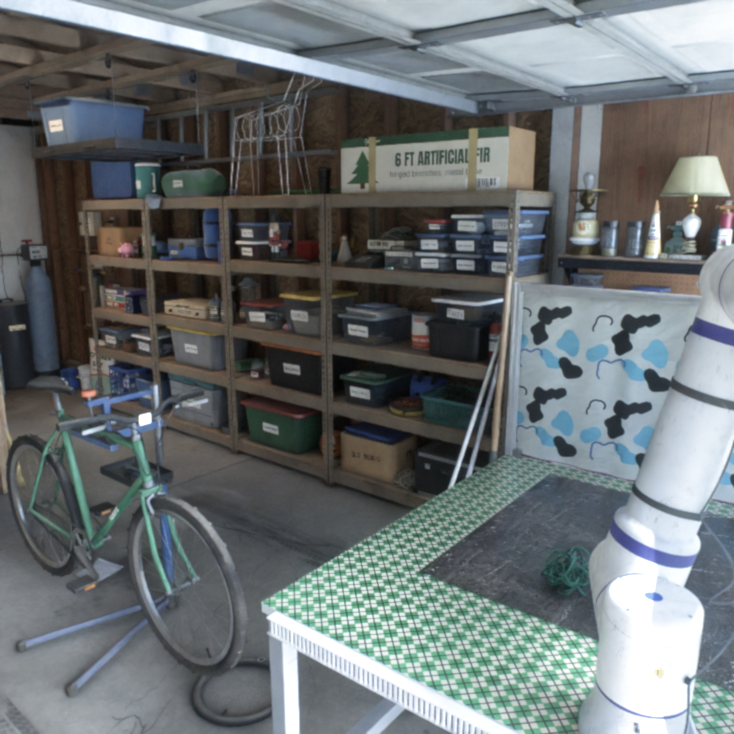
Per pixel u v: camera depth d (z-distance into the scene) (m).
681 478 1.155
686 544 1.184
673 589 1.121
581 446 2.398
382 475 4.068
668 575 1.186
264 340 4.432
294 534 3.631
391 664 1.365
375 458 4.077
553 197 3.456
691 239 2.978
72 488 2.756
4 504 3.983
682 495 1.160
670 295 2.084
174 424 5.279
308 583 1.667
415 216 4.184
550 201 3.440
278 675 1.612
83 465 4.612
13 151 6.741
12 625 2.804
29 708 2.327
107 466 2.766
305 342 4.193
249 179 5.065
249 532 3.652
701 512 1.166
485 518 2.024
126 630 2.781
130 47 3.431
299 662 2.588
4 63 5.484
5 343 6.478
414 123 4.068
